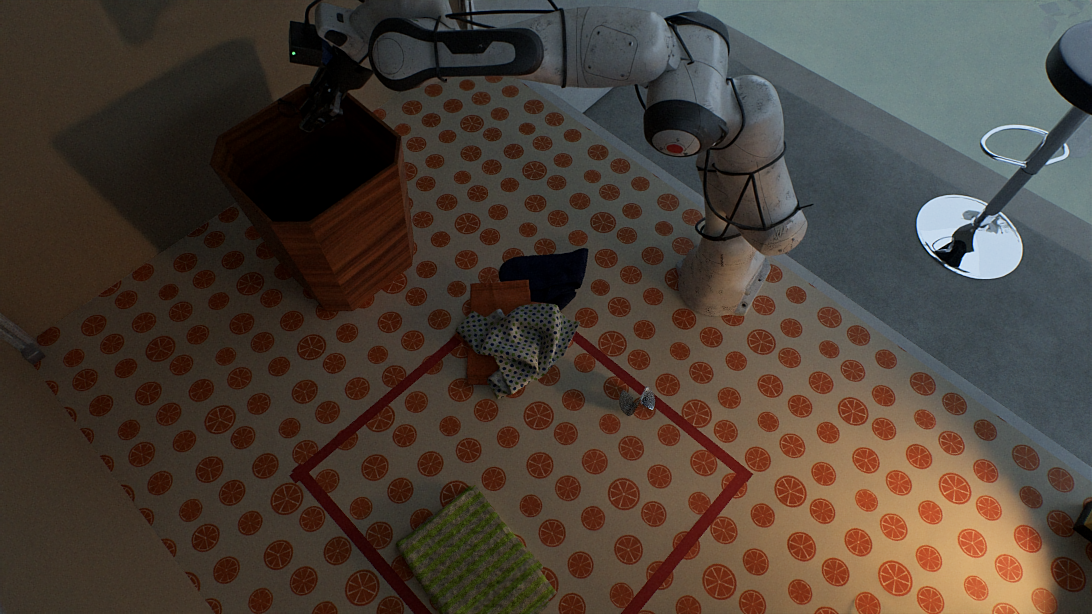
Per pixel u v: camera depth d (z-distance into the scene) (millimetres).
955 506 1338
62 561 840
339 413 1424
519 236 1648
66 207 1375
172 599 1090
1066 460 1388
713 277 1449
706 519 1323
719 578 1270
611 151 1783
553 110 1854
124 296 1559
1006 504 1340
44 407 1297
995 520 1325
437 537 1290
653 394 1432
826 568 1280
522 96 1879
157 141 1434
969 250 2678
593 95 3046
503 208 1689
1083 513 1320
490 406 1434
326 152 1546
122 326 1521
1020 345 2511
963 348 2504
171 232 1604
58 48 1187
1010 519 1326
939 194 2857
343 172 1597
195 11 1324
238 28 1412
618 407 1435
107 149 1364
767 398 1447
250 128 1367
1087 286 2639
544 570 1275
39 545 818
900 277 2653
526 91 1888
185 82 1400
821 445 1397
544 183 1729
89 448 1353
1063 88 2025
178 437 1396
